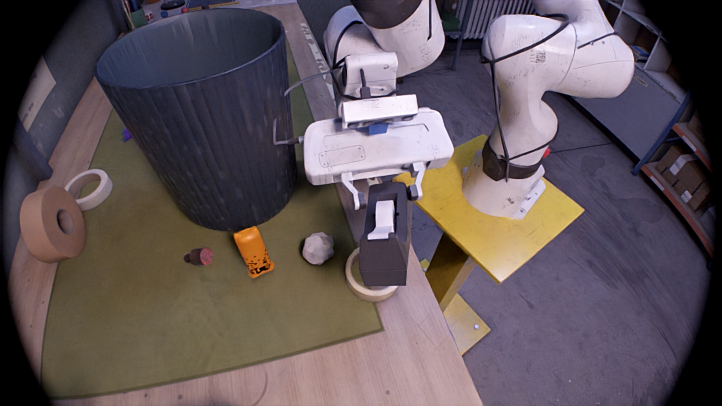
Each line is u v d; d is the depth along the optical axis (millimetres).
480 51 508
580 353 1314
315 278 520
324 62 992
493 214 689
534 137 537
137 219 581
